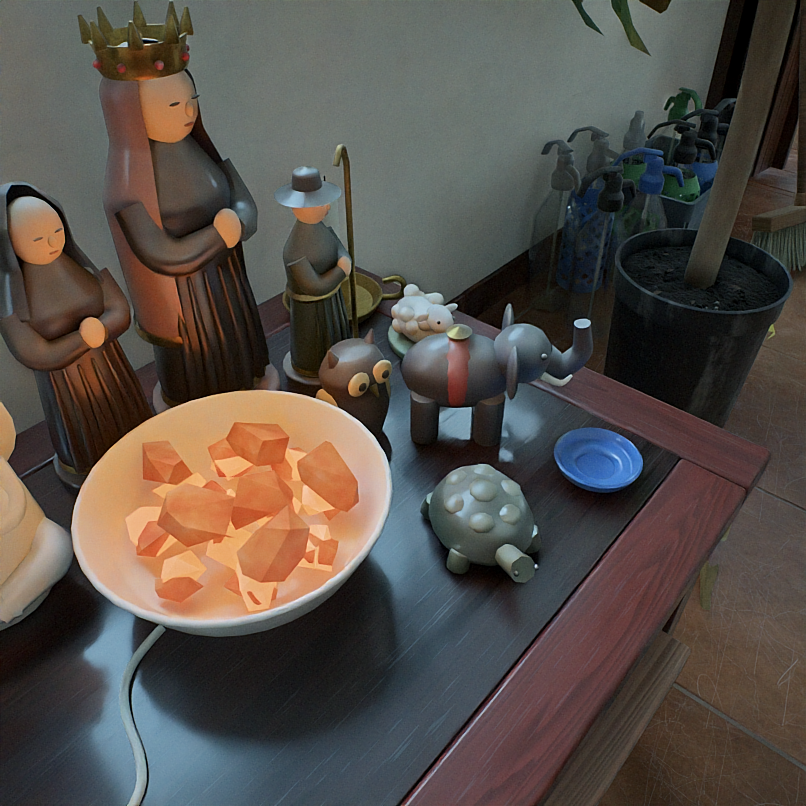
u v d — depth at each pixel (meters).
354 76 0.922
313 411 0.462
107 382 0.448
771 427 1.169
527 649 0.394
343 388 0.475
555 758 0.344
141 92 0.389
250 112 0.823
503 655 0.389
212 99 0.777
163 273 0.428
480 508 0.424
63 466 0.470
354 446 0.444
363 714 0.364
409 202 1.123
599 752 0.395
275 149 0.874
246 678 0.379
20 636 0.398
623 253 1.102
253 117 0.829
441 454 0.512
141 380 0.579
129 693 0.372
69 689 0.374
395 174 1.068
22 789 0.334
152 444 0.430
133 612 0.339
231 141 0.820
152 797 0.332
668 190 1.403
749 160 0.923
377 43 0.928
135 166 0.407
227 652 0.391
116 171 0.412
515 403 0.555
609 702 0.372
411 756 0.347
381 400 0.499
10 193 0.392
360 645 0.395
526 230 1.457
